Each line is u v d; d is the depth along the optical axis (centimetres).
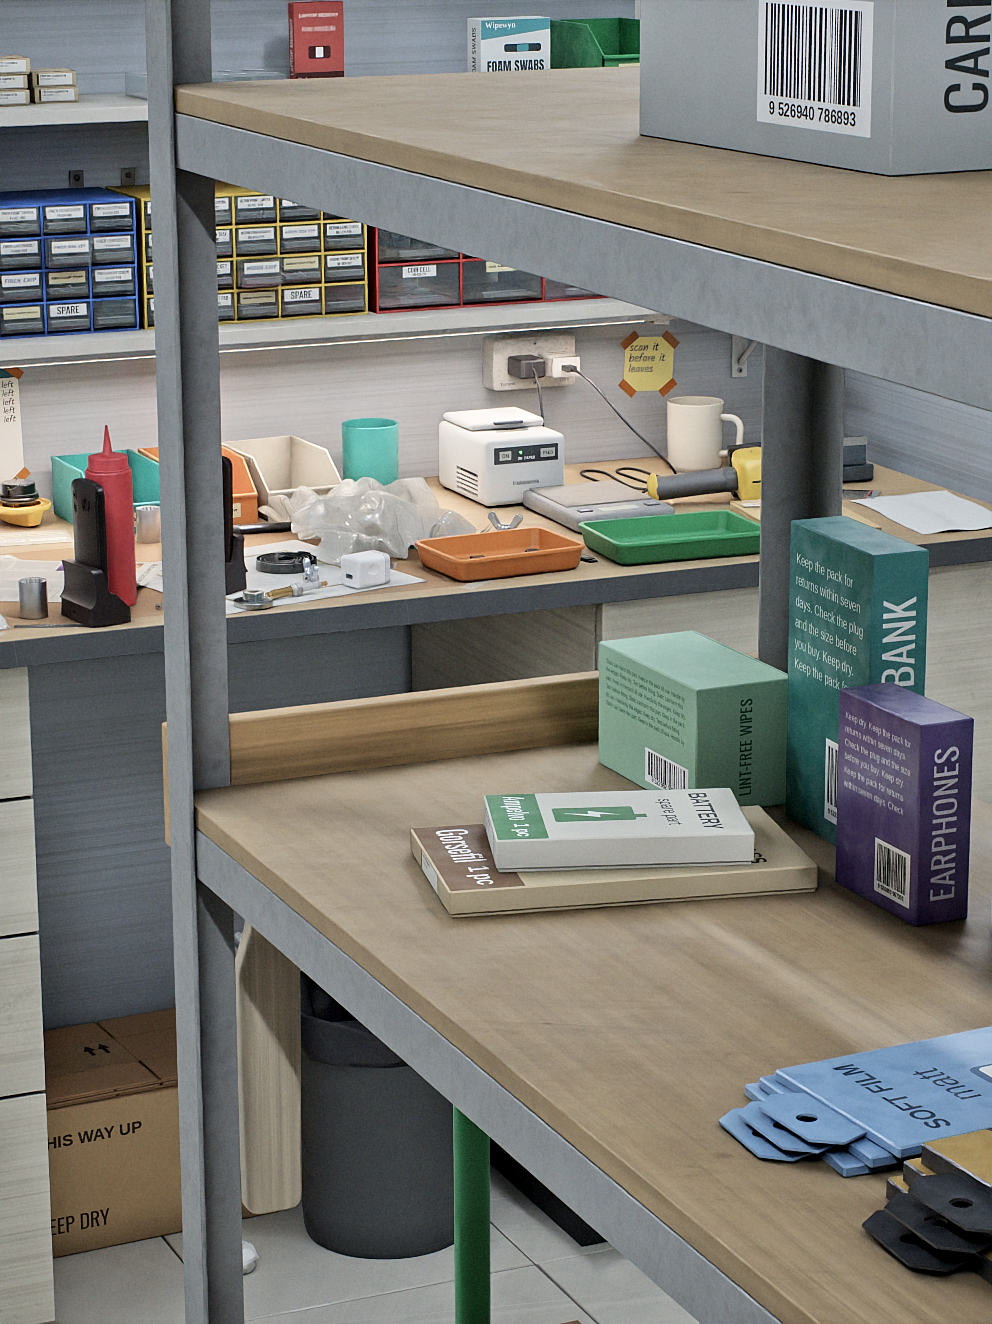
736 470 424.2
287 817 173.5
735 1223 123.5
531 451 423.5
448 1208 415.9
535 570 386.7
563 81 169.1
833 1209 124.7
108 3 411.7
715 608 396.1
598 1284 407.4
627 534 403.4
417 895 161.0
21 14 407.5
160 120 167.1
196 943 177.2
